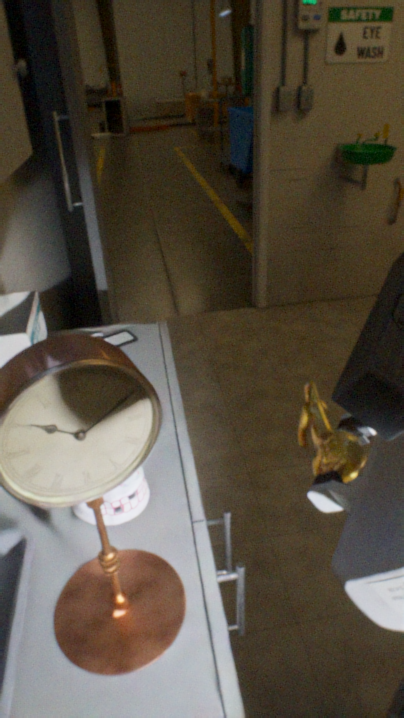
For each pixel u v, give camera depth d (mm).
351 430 311
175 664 478
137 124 13762
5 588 554
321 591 1436
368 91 2554
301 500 1743
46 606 536
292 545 1581
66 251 2726
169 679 466
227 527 713
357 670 1238
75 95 1551
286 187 2757
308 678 1228
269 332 2833
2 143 939
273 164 2678
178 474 706
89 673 473
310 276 3076
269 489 1796
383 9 2356
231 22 13904
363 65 2483
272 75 2443
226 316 3035
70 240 2716
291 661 1267
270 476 1852
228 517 702
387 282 247
